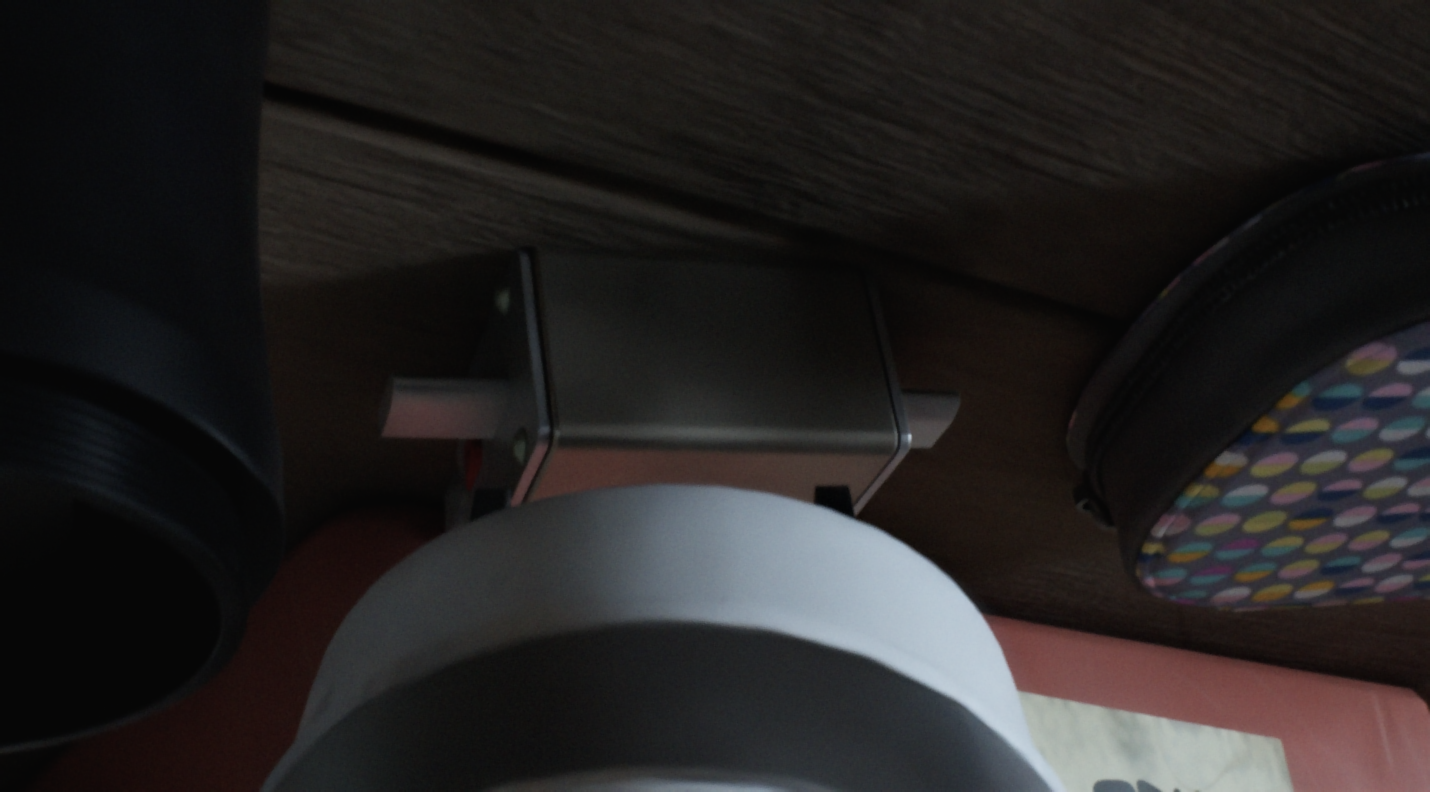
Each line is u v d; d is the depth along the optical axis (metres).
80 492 0.095
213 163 0.114
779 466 0.242
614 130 0.223
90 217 0.100
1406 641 0.450
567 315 0.237
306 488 0.291
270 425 0.112
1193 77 0.230
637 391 0.235
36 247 0.096
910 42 0.216
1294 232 0.251
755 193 0.239
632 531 0.180
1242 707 0.419
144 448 0.100
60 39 0.105
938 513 0.335
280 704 0.292
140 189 0.105
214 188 0.113
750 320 0.246
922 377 0.290
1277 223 0.255
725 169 0.233
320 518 0.301
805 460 0.242
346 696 0.146
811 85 0.221
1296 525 0.287
